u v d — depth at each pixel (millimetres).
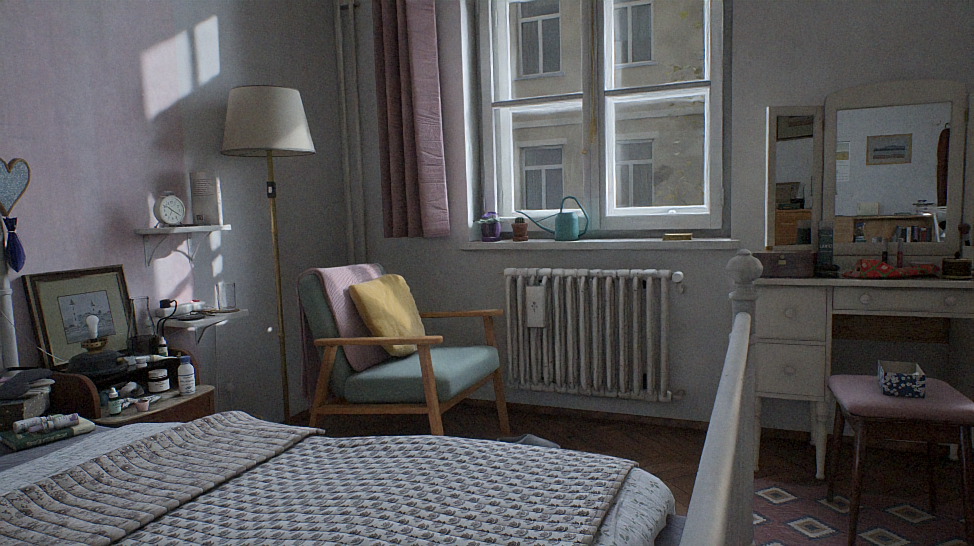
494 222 3198
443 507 1022
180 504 1125
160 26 2468
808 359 2319
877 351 2616
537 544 899
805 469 2463
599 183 3109
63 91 2131
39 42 2059
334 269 2712
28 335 2038
